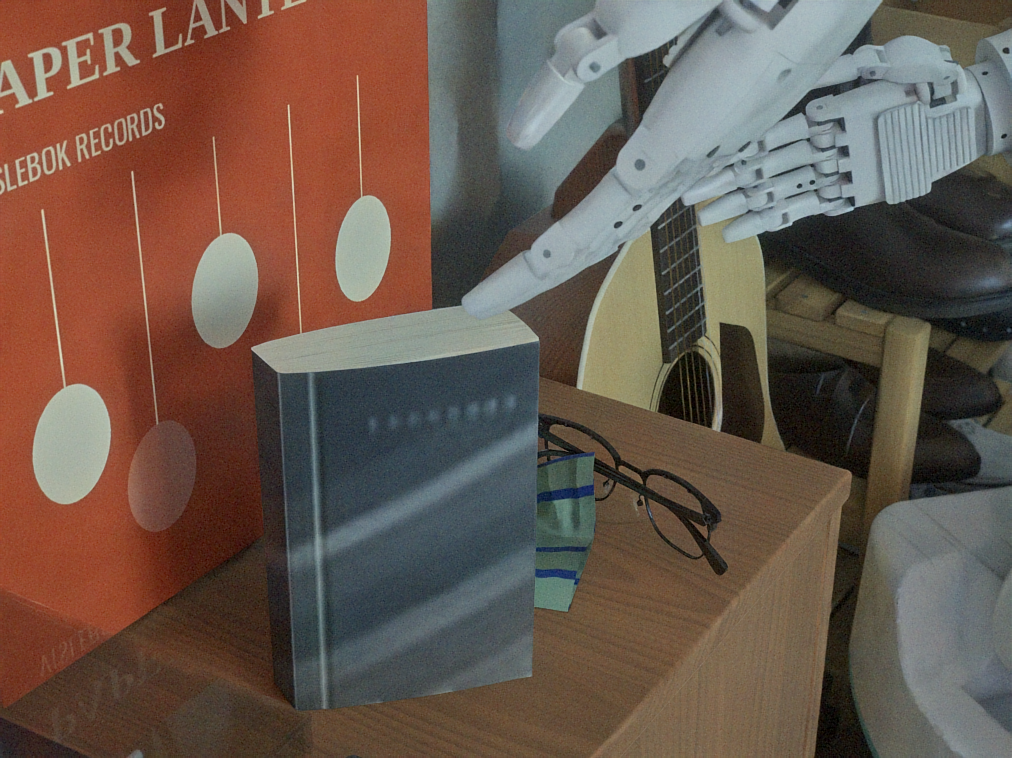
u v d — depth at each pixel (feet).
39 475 2.585
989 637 4.355
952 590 4.444
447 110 4.442
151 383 2.724
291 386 2.423
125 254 2.600
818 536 3.273
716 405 4.548
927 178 3.561
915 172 3.544
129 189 2.570
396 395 2.457
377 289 3.130
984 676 4.355
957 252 4.943
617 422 3.451
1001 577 4.397
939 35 5.499
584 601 2.948
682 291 4.267
